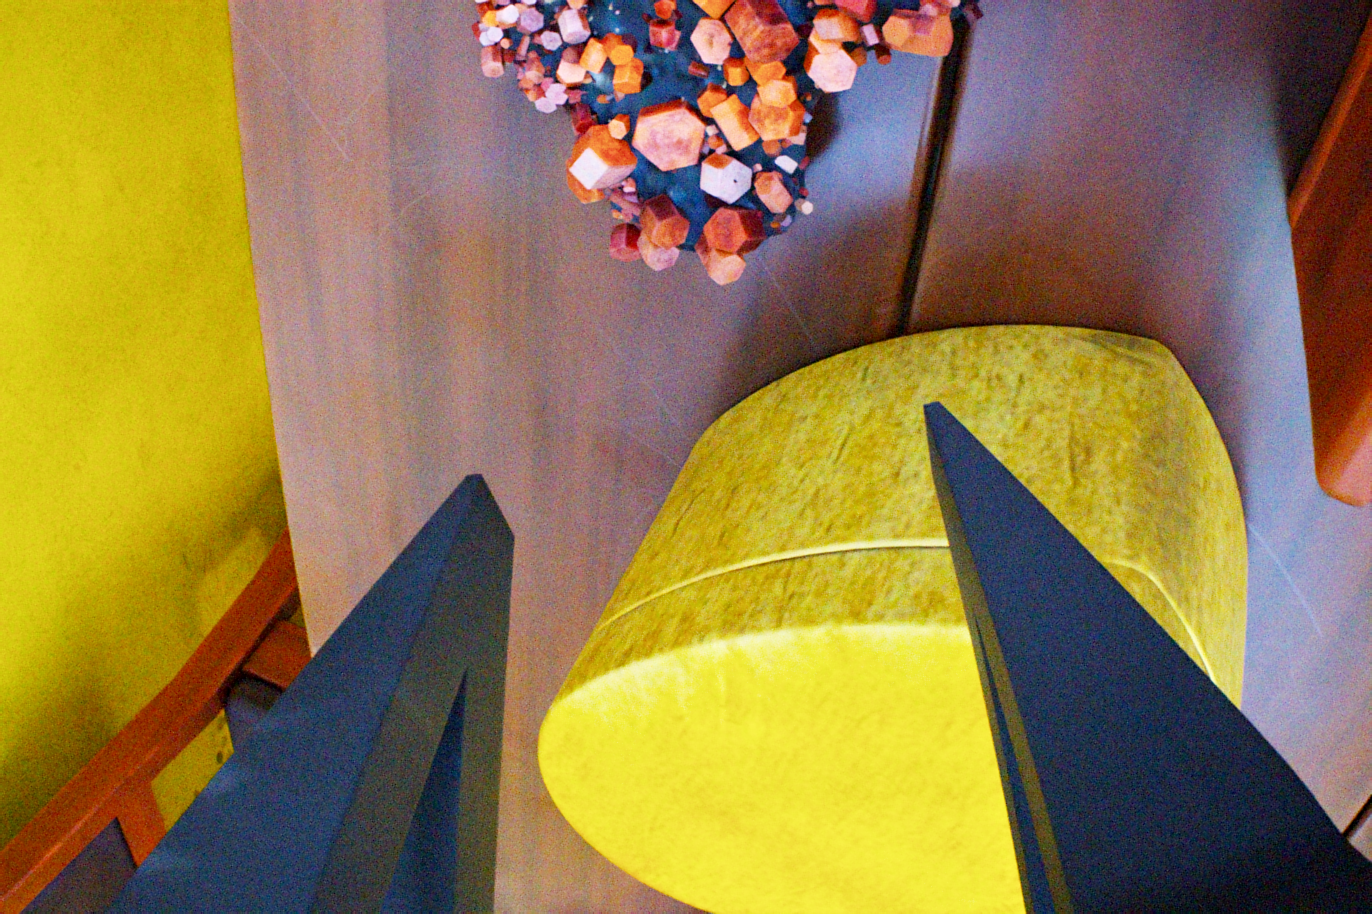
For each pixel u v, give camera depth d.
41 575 1.021
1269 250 0.188
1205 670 0.167
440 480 0.290
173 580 1.234
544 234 0.241
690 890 0.218
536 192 0.236
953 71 0.208
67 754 1.111
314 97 0.241
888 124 0.203
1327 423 0.132
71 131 0.913
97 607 1.114
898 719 0.172
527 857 0.377
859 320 0.226
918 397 0.205
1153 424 0.188
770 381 0.241
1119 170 0.191
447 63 0.226
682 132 0.195
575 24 0.193
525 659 0.317
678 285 0.236
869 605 0.168
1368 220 0.137
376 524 0.308
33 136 0.873
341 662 0.110
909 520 0.180
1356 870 0.064
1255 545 0.220
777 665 0.175
